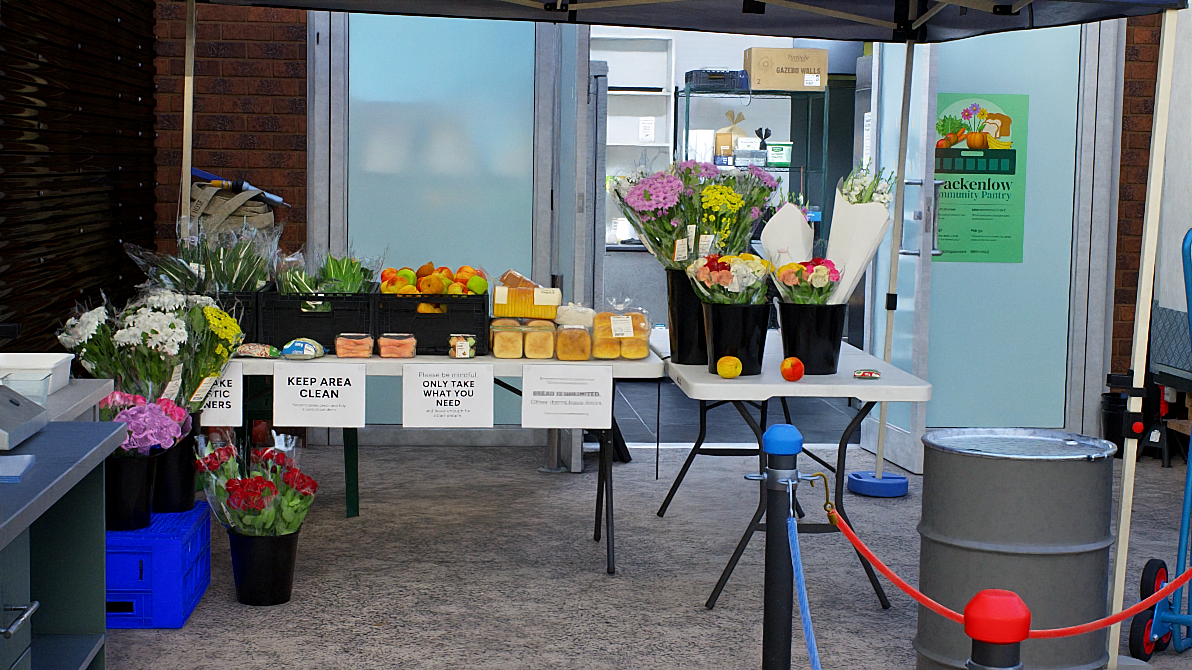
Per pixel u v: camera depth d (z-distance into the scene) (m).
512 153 8.947
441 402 6.059
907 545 6.841
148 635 5.362
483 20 8.873
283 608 5.712
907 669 5.147
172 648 5.226
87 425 3.391
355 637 5.382
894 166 8.744
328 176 8.862
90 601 3.451
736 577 6.258
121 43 8.072
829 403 10.918
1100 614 4.432
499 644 5.334
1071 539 4.336
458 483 7.980
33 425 3.197
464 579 6.153
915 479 8.298
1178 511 7.630
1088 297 9.238
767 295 12.298
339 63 8.802
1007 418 9.290
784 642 3.216
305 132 8.749
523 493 7.768
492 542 6.758
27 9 6.055
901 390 5.606
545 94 8.904
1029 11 6.145
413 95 8.879
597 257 9.220
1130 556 6.718
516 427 9.061
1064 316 9.263
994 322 9.235
